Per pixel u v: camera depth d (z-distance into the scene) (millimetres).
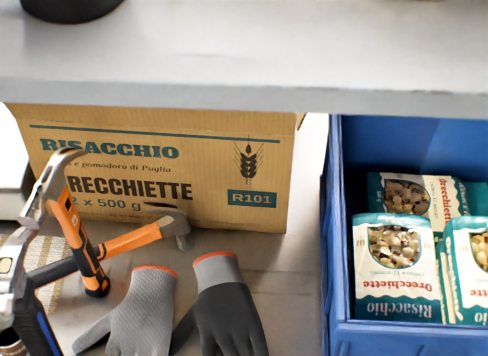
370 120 1117
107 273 1153
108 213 1198
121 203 1172
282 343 1075
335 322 864
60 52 494
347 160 1194
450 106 476
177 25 510
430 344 858
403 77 475
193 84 474
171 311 1072
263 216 1163
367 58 487
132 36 503
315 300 1119
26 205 834
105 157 1084
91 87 481
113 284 1140
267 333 1085
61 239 1190
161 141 1043
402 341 857
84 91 485
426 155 1172
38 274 1091
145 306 1056
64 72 481
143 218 1199
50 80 479
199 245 1184
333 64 483
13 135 1191
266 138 1017
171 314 1070
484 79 473
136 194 1149
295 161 1294
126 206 1177
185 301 1120
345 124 1127
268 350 1068
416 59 485
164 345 1033
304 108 485
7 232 1204
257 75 477
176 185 1121
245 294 1076
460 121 1107
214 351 1046
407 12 516
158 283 1089
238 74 478
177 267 1158
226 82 474
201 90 478
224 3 525
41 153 1091
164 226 1115
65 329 1092
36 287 1099
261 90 474
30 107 998
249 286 1135
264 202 1134
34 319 842
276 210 1148
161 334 1037
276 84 472
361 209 1206
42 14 508
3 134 1192
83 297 1126
